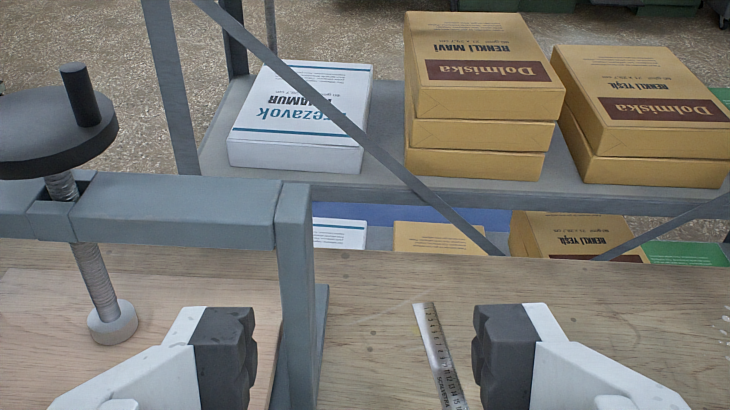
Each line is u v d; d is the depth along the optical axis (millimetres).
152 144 2692
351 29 3817
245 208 454
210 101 3022
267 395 521
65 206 451
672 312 770
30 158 387
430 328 739
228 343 108
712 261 1310
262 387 526
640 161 876
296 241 456
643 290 801
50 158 392
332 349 713
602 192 893
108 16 3911
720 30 3914
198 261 828
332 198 908
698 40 3774
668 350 722
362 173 920
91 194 464
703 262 1307
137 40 3611
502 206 901
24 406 507
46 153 392
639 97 916
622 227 1201
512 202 895
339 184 896
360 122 941
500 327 112
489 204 900
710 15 4132
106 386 94
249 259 834
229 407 112
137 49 3508
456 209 2286
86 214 445
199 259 832
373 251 852
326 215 2242
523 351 108
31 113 433
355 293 786
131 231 451
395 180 907
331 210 2266
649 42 3735
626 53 1048
